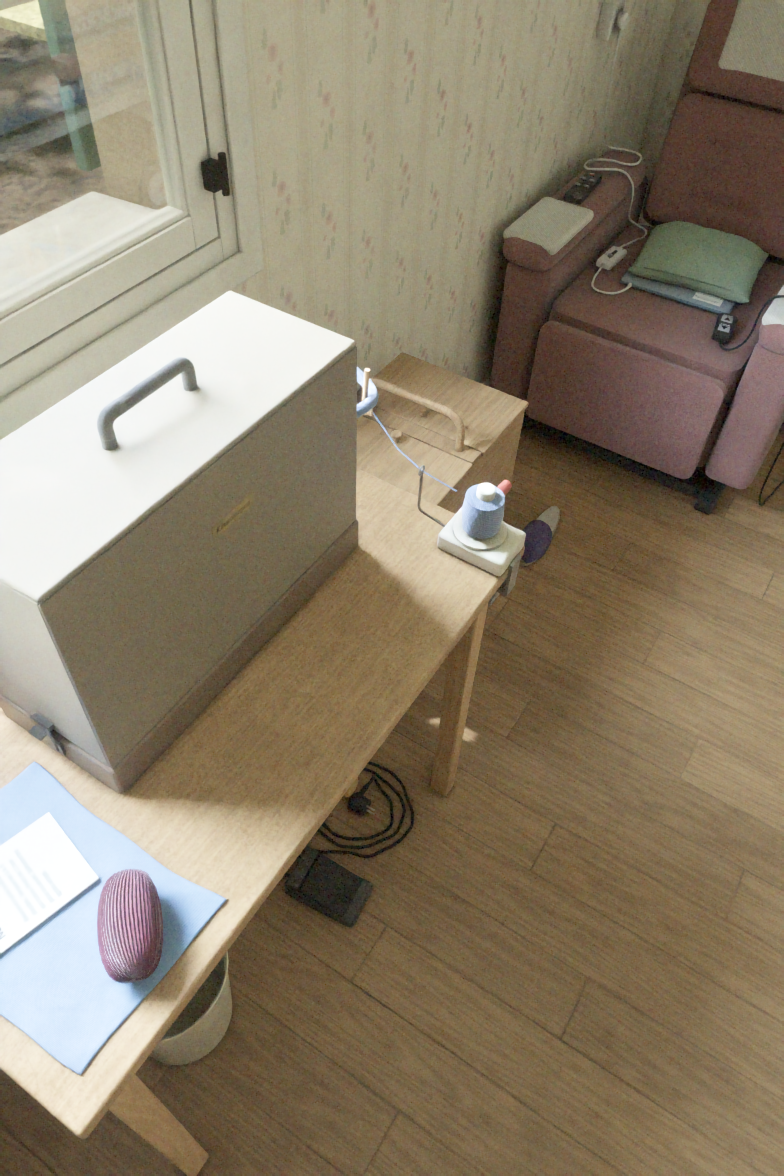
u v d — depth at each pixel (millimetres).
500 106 1932
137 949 817
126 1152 1368
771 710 1980
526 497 2428
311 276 1583
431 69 1626
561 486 2464
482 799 1801
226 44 1151
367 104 1501
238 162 1270
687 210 2483
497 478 1769
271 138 1326
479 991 1549
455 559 1244
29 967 851
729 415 2152
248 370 940
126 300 1214
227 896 907
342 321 1749
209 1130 1392
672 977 1579
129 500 797
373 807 1779
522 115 2049
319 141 1431
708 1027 1525
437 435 1632
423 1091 1441
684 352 2122
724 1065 1486
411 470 1562
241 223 1336
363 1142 1389
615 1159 1388
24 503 789
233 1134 1390
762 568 2280
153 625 881
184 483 820
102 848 935
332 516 1136
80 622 775
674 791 1832
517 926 1629
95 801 972
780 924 1652
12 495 795
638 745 1904
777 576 2263
